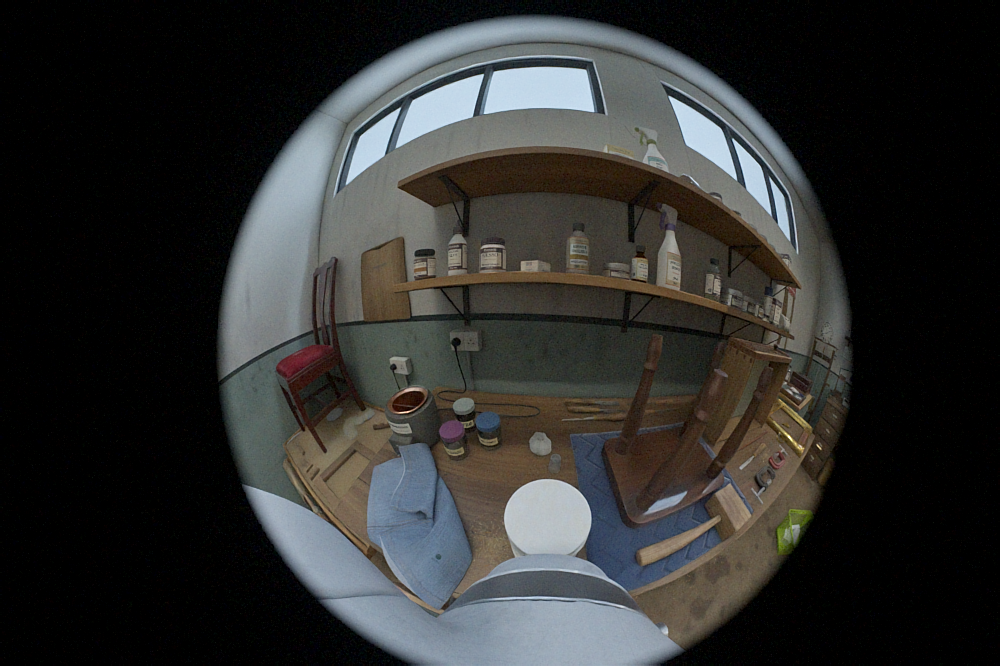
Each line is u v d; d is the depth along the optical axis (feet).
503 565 0.186
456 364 2.311
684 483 0.859
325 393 2.305
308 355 1.324
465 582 0.452
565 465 1.348
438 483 1.047
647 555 0.502
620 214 1.536
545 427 1.796
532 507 0.532
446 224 1.685
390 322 2.162
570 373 2.240
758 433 1.028
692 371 2.108
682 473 0.946
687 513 0.699
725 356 1.222
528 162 0.982
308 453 1.102
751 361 0.852
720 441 1.204
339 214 1.442
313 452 1.190
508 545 0.726
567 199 1.537
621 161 0.813
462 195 1.426
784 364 0.788
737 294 1.091
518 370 2.273
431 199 1.372
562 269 1.826
